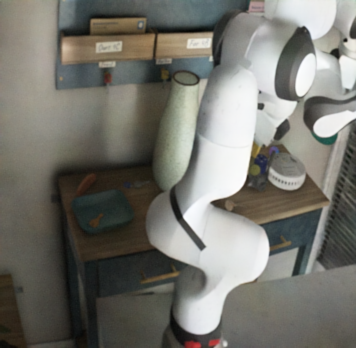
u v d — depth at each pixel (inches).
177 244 37.06
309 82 36.97
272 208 61.73
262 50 36.47
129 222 52.23
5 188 52.28
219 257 36.95
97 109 56.21
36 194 55.18
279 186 65.56
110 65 54.62
